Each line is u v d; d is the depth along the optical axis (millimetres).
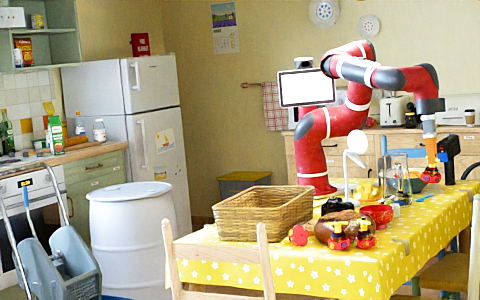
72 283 3102
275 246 2571
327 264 2383
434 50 5020
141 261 3876
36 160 4261
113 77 4904
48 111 5048
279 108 5630
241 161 5973
